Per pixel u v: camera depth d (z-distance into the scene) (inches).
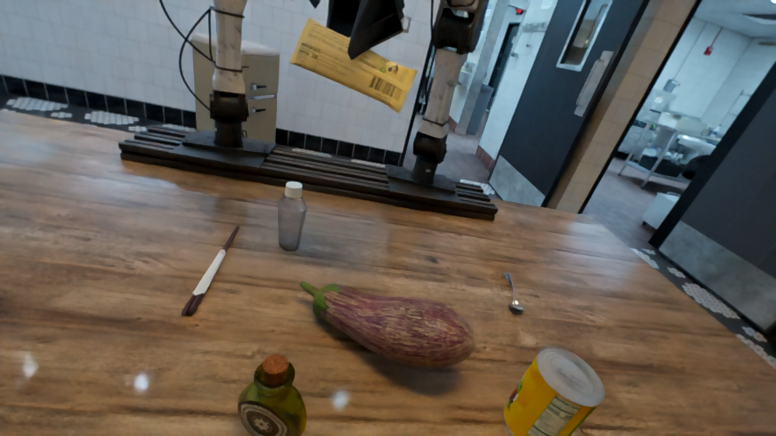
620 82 86.12
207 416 13.71
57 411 12.61
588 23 101.85
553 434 14.70
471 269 27.84
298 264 23.37
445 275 26.25
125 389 13.86
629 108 89.42
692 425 18.93
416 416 15.78
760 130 91.20
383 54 109.89
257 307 19.25
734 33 251.11
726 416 20.09
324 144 123.41
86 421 12.56
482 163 162.50
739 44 255.47
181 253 21.64
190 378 14.89
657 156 273.14
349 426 14.68
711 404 20.68
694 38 250.97
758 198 89.42
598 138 93.16
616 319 26.34
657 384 21.15
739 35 252.09
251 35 104.26
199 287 19.13
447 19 27.48
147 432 12.73
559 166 93.79
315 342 18.09
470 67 198.60
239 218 26.57
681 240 107.87
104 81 107.46
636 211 152.96
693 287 98.25
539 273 29.79
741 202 93.16
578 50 104.65
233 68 28.62
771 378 24.27
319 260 24.29
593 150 94.91
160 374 14.73
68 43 101.36
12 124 31.42
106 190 25.72
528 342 21.84
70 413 12.66
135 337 15.95
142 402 13.59
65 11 97.24
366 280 23.55
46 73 104.94
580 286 29.46
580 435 16.83
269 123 101.22
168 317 17.32
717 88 271.97
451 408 16.54
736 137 98.55
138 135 31.87
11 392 12.77
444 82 29.89
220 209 27.05
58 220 21.63
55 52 102.26
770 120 89.27
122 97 110.27
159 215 24.54
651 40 81.09
